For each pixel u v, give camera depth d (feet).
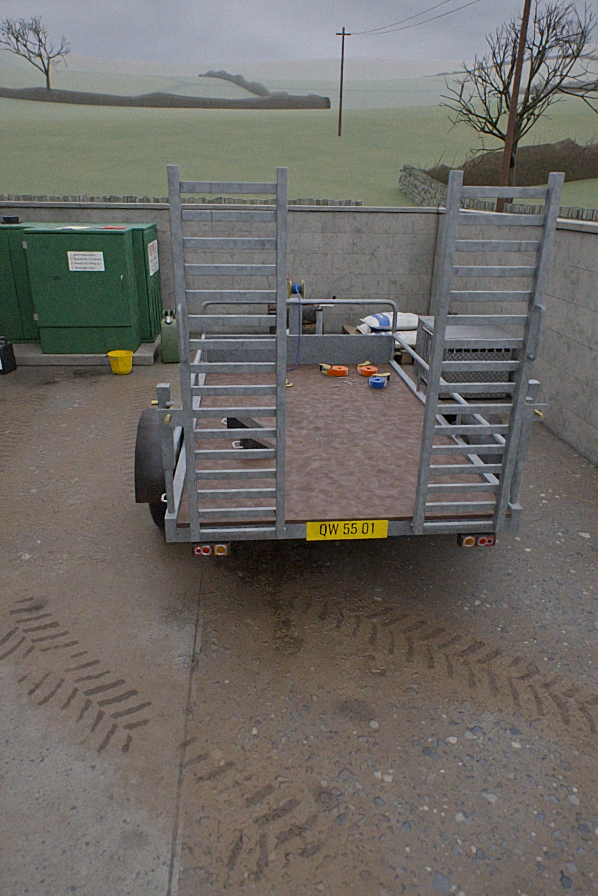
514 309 15.858
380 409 10.710
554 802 5.497
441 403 15.762
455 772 5.766
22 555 9.016
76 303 17.859
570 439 13.215
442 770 5.783
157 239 21.155
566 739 6.133
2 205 20.519
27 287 18.933
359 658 7.148
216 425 9.866
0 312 19.163
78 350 18.478
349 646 7.332
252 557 9.064
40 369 18.068
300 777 5.691
